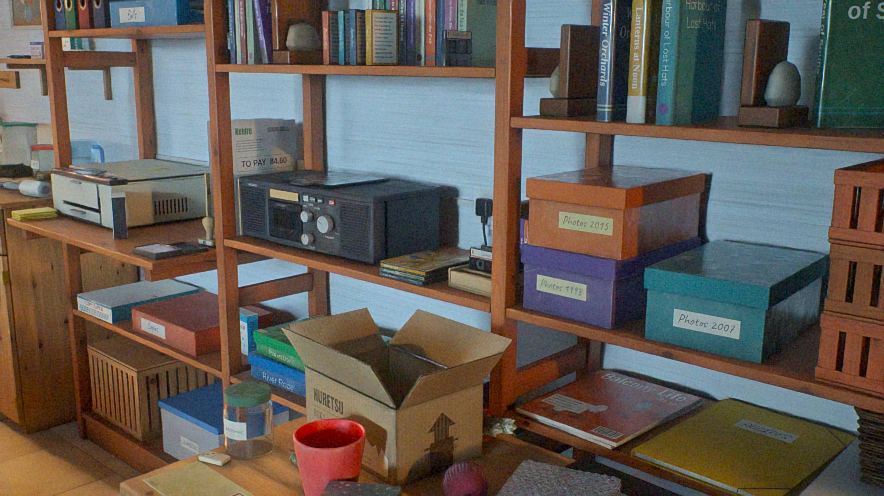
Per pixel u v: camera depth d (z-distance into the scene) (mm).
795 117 1247
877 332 1111
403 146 2104
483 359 1316
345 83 2211
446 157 2013
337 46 1792
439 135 2017
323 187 1901
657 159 1645
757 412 1539
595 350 1765
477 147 1944
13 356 2815
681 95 1280
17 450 2774
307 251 1957
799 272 1312
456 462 1389
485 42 1776
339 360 1321
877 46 1210
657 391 1629
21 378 2844
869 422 1211
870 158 1389
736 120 1395
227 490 1301
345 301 2345
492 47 1794
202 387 2614
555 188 1427
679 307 1308
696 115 1322
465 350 1466
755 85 1223
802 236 1481
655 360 1715
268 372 2118
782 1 1444
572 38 1419
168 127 2827
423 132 2051
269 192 2003
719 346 1278
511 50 1428
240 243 2051
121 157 3073
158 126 2869
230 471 1366
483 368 1346
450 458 1376
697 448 1393
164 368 2625
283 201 1975
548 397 1596
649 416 1513
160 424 2720
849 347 1139
